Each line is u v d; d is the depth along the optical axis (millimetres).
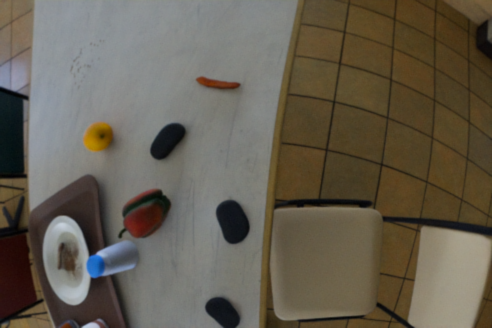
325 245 654
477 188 898
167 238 334
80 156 205
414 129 756
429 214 1001
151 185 281
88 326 343
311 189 933
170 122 227
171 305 397
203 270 370
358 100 687
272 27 135
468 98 568
